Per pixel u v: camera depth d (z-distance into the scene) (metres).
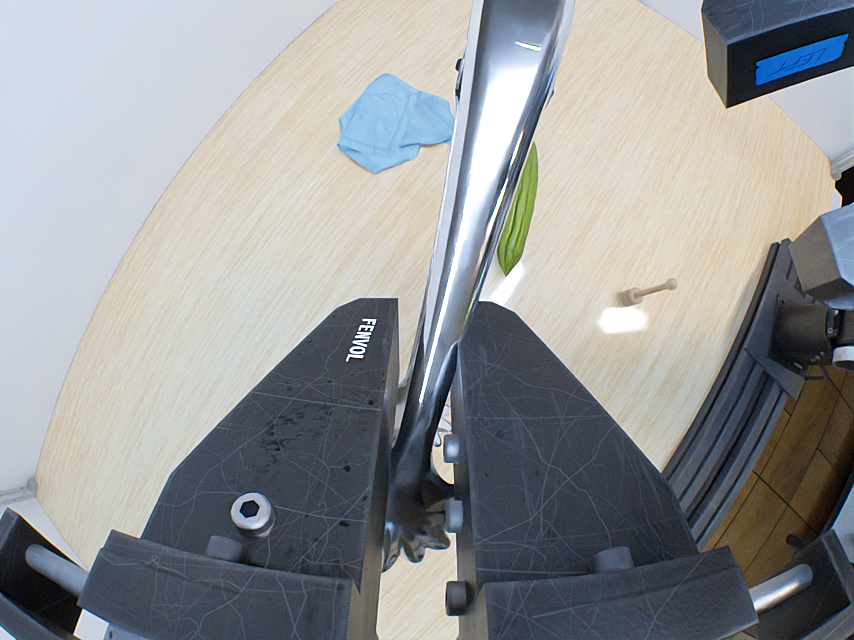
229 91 0.473
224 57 0.420
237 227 0.470
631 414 0.415
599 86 0.465
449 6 0.495
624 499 0.050
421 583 0.406
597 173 0.450
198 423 0.444
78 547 0.432
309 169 0.473
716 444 0.365
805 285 0.053
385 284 0.449
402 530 0.084
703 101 0.455
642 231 0.439
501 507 0.050
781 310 0.366
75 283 0.413
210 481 0.051
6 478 0.377
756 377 0.369
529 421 0.065
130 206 0.441
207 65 0.406
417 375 0.084
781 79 0.051
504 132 0.083
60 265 0.373
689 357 0.417
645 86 0.462
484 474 0.055
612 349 0.425
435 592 0.404
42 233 0.322
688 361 0.417
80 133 0.303
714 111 0.452
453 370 0.085
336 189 0.467
